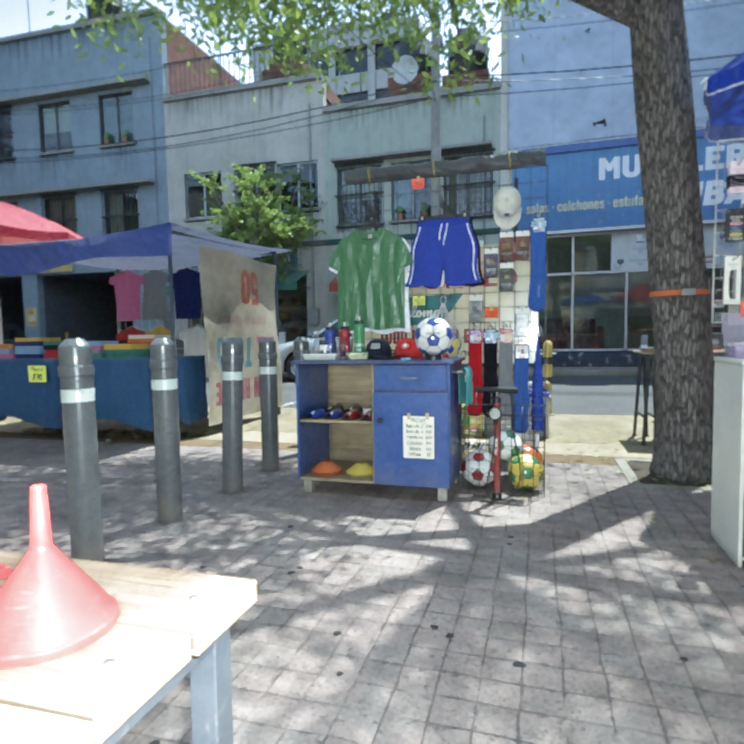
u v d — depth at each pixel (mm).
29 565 469
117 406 5036
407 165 3877
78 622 463
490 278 3802
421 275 3750
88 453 2248
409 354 3380
